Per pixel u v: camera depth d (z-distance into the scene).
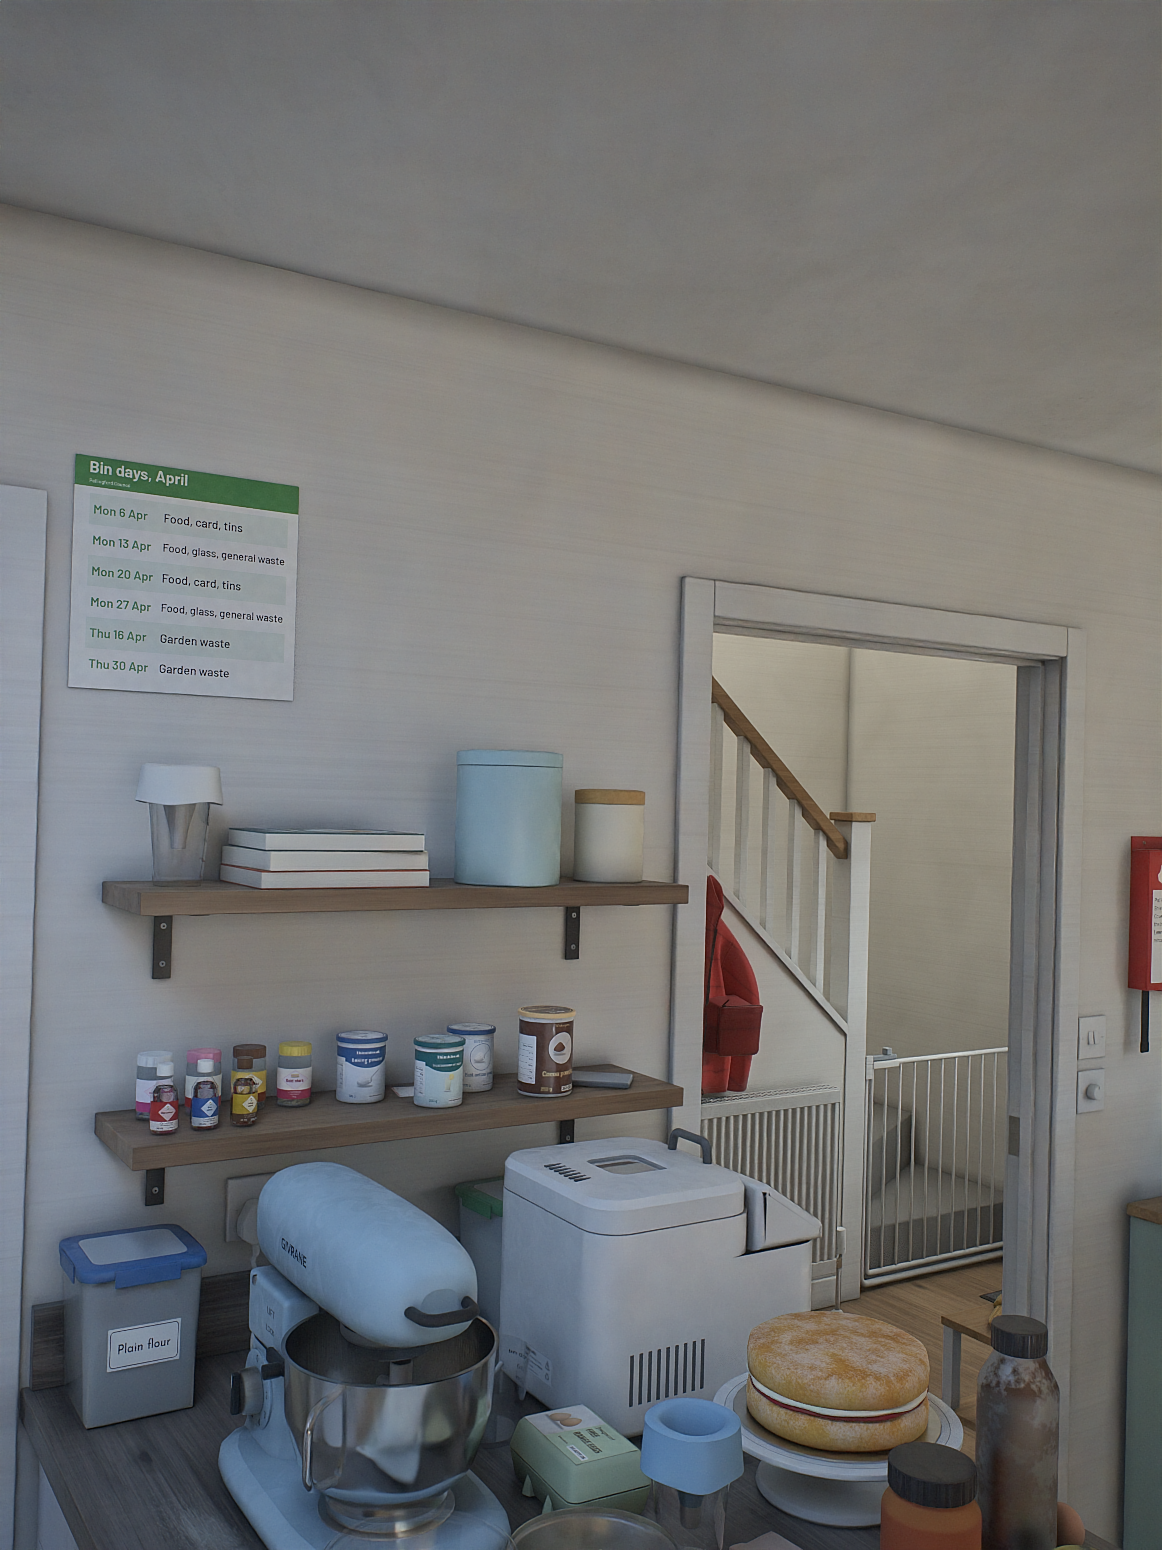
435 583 2.028
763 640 5.821
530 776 1.881
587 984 2.171
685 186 1.612
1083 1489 2.811
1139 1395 2.823
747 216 1.690
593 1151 1.809
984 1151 5.355
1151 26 1.258
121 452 1.788
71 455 1.755
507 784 1.874
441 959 2.035
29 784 1.715
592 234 1.756
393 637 1.992
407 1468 1.306
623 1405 1.603
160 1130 1.659
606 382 2.186
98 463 1.769
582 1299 1.616
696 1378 1.658
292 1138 1.705
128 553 1.790
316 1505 1.394
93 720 1.770
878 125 1.455
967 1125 4.967
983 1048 5.374
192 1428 1.630
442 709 2.034
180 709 1.829
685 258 1.826
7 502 1.700
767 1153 4.299
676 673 2.260
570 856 2.153
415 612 2.011
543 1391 1.684
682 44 1.309
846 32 1.281
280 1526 1.358
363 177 1.611
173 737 1.825
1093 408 2.456
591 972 2.174
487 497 2.073
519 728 2.104
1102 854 2.836
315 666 1.929
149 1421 1.645
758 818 5.810
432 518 2.025
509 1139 2.097
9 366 1.715
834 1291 4.561
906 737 5.777
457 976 2.049
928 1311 4.534
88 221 1.758
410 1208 1.439
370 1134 1.761
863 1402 1.432
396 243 1.802
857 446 2.471
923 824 5.680
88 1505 1.450
